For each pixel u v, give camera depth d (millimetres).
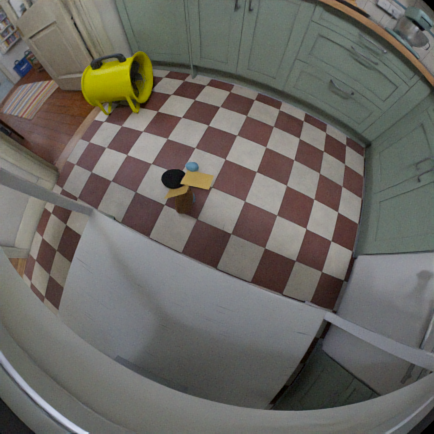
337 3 223
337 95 773
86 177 993
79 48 643
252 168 1000
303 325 615
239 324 623
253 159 1012
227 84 1149
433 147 336
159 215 945
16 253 755
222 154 1017
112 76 756
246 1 432
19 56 1112
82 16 401
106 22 571
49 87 1262
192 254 904
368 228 775
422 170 423
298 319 622
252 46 729
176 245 913
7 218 646
